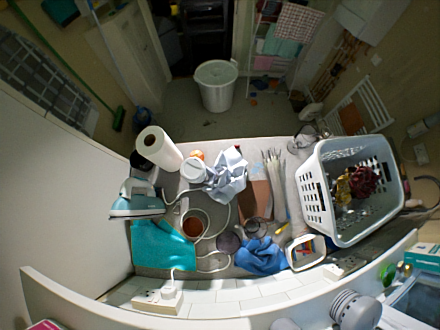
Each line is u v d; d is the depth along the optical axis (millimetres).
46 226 168
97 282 264
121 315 85
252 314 237
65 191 248
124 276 400
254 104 1740
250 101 1805
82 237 273
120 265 402
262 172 602
